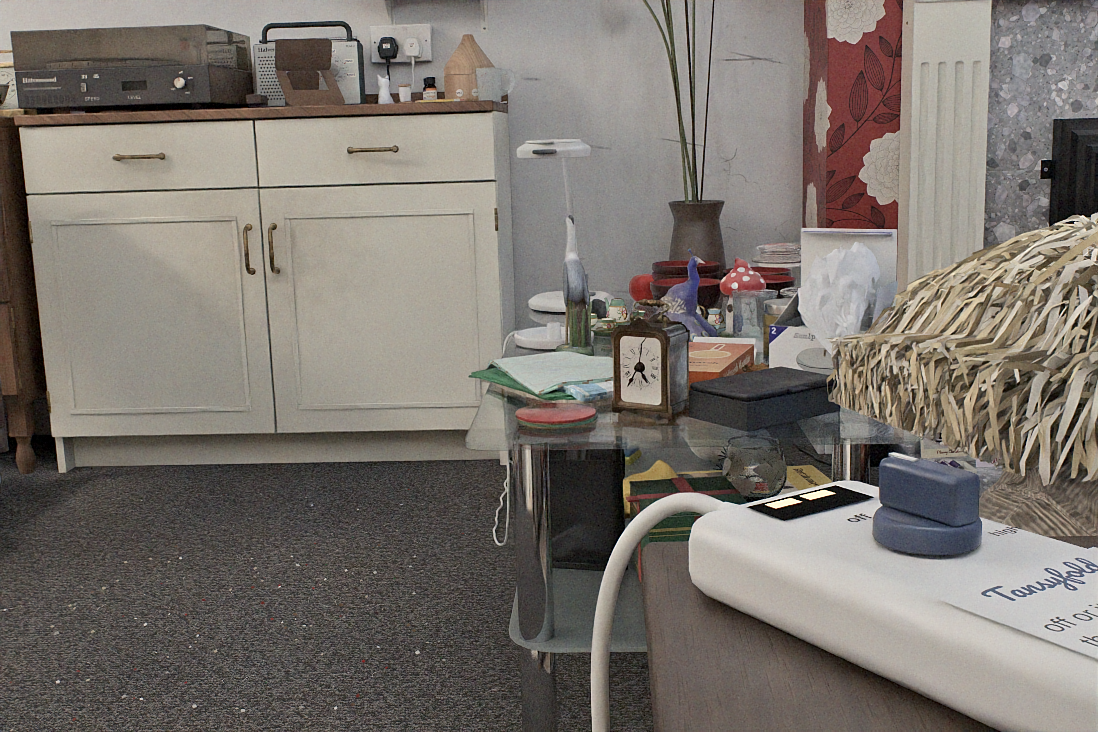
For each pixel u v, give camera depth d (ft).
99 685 5.515
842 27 8.496
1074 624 0.823
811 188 9.331
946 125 8.278
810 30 9.223
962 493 0.948
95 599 6.567
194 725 5.107
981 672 0.828
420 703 5.243
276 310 8.794
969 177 8.352
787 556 0.994
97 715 5.224
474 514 7.840
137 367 8.920
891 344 1.915
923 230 8.428
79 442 9.284
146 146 8.620
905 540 0.962
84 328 8.884
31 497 8.532
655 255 9.904
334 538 7.452
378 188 8.600
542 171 9.822
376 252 8.684
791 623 0.988
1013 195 8.589
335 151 8.566
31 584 6.824
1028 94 8.459
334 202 8.632
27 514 8.137
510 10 9.602
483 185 8.562
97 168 8.664
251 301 8.791
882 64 8.530
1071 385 1.410
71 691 5.463
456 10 9.621
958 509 0.950
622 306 6.680
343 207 8.636
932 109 8.262
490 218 8.603
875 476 8.409
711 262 7.510
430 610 6.271
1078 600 0.864
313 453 9.215
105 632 6.116
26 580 6.890
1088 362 1.345
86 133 8.622
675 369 4.628
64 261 8.799
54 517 8.052
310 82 9.007
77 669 5.692
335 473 8.906
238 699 5.334
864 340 2.120
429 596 6.462
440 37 9.665
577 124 9.741
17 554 7.338
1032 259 1.763
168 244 8.742
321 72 8.947
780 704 0.894
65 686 5.516
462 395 8.848
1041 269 1.673
